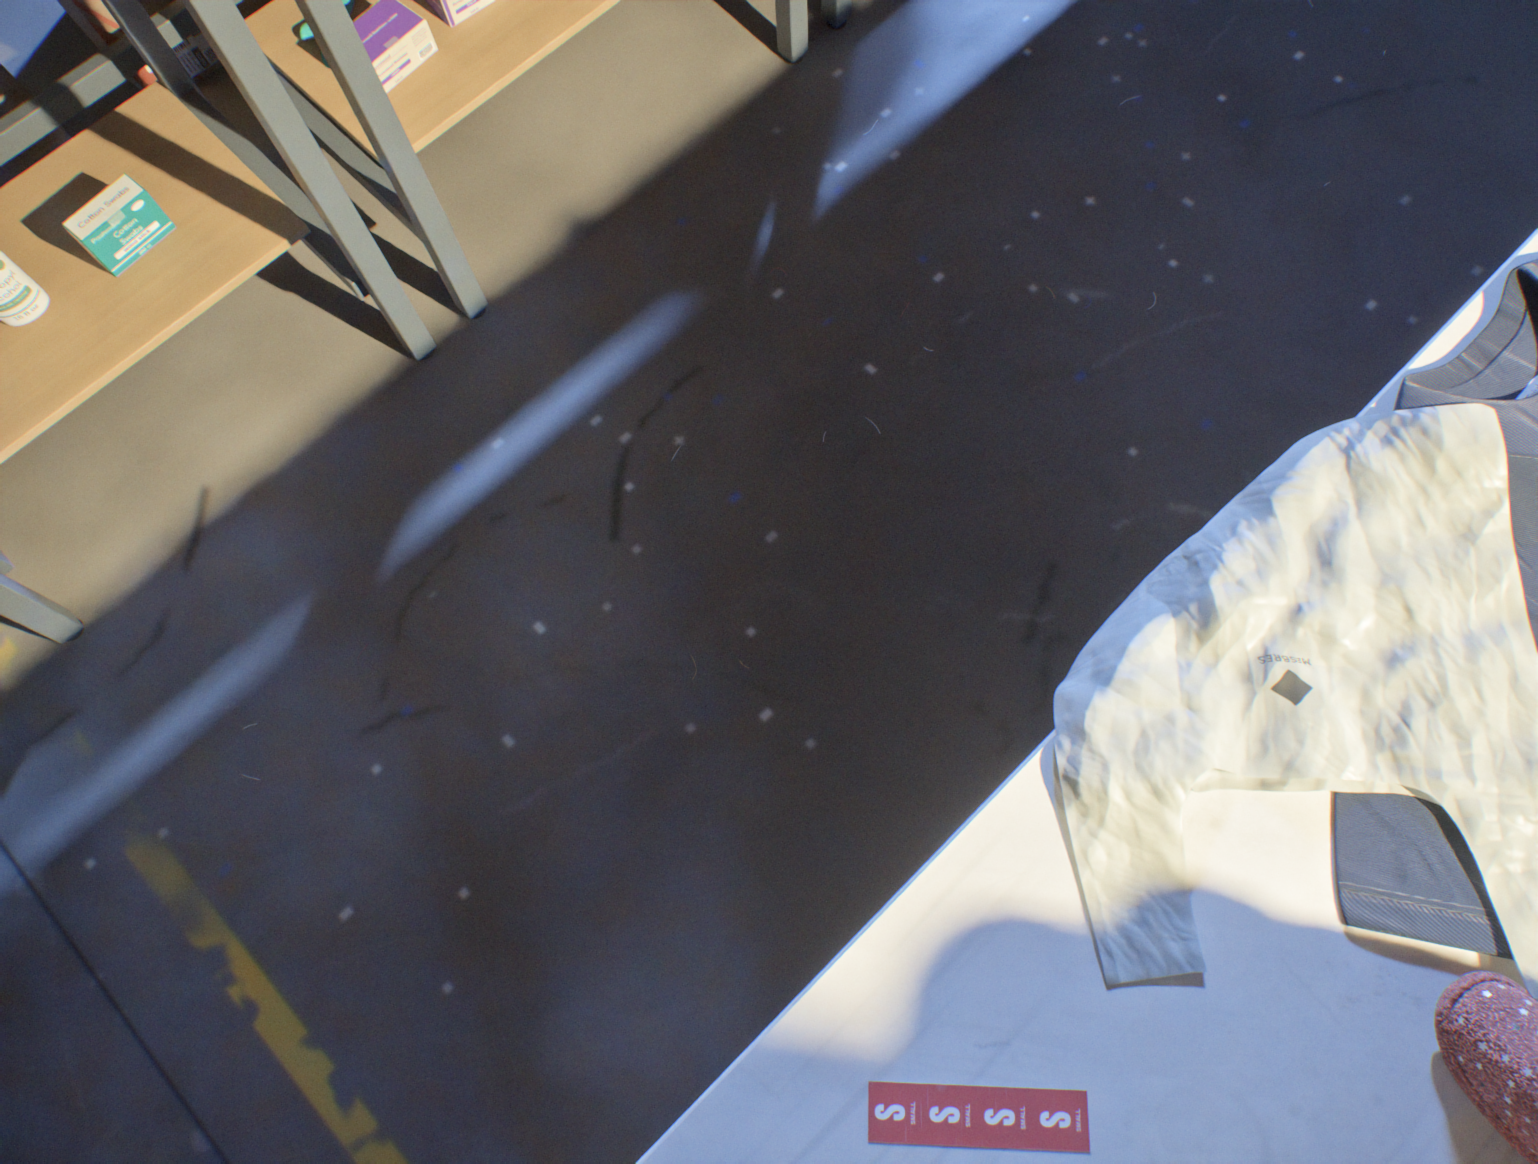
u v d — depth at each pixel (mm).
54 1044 1562
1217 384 1826
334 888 1617
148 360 1938
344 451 1860
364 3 1901
